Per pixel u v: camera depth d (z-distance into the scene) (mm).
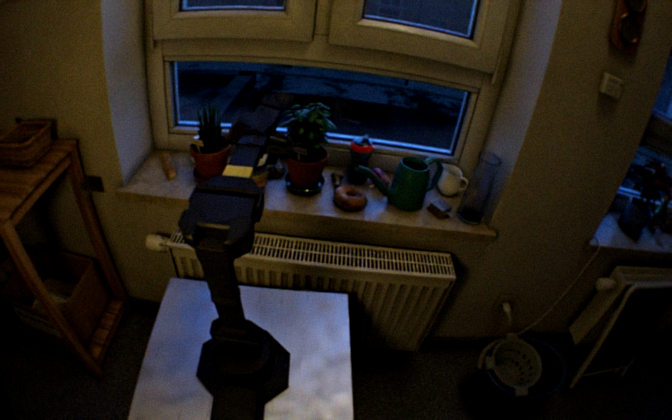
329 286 1016
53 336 1004
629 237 1070
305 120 922
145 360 710
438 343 1380
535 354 1060
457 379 1274
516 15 834
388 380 1265
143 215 1064
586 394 1167
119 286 1249
